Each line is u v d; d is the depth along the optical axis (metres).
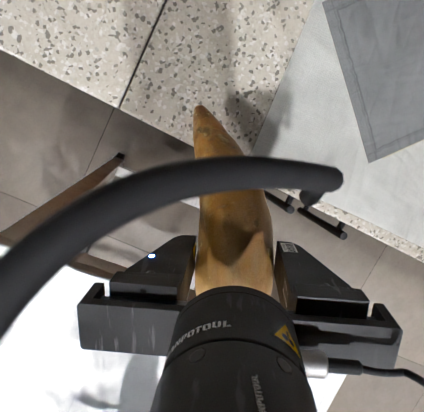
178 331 0.142
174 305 0.165
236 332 0.123
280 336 0.129
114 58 0.323
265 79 0.346
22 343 0.331
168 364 0.130
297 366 0.122
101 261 0.363
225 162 0.058
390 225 0.404
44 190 1.202
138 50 0.324
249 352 0.113
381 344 0.158
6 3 0.301
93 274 0.327
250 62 0.341
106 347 0.170
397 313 1.534
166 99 0.337
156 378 0.361
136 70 0.329
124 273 0.181
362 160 0.380
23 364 0.336
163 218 1.285
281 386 0.104
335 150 0.373
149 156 1.227
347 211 0.392
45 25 0.309
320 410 0.401
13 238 0.327
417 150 0.387
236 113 0.350
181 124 0.345
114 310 0.163
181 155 1.242
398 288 1.504
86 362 0.345
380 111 0.368
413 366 1.615
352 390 1.596
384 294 1.501
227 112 0.349
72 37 0.314
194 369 0.109
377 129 0.372
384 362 0.161
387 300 1.511
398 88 0.365
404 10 0.348
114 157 1.125
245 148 0.359
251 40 0.336
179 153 1.239
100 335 0.168
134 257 1.303
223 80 0.341
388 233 0.407
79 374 0.347
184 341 0.129
